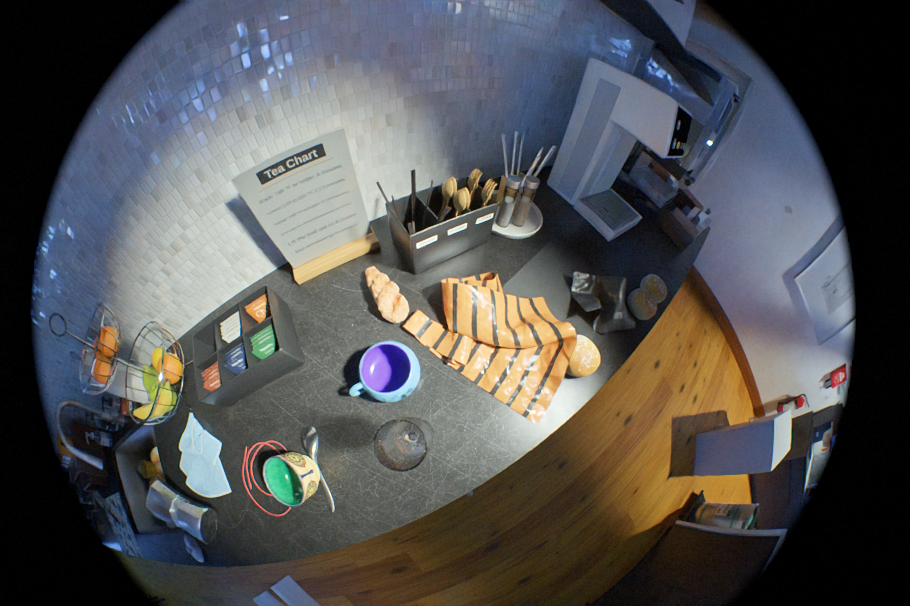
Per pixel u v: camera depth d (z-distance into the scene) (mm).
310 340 468
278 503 316
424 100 389
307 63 210
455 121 472
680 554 441
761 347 954
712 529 383
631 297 500
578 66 394
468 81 381
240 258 449
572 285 523
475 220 486
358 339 473
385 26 206
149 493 143
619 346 477
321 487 344
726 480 792
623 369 1319
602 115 393
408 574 797
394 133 432
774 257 645
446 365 456
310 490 293
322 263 524
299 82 235
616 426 1163
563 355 425
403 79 326
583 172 561
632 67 398
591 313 506
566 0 173
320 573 736
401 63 291
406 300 513
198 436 338
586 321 497
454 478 367
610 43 302
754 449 454
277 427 386
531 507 986
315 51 197
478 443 395
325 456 372
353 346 467
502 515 973
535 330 432
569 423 1187
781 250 544
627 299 519
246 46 117
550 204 673
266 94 217
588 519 919
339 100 307
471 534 926
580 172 570
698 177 1126
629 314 474
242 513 286
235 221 374
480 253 573
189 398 381
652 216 690
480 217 486
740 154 589
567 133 522
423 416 415
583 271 558
